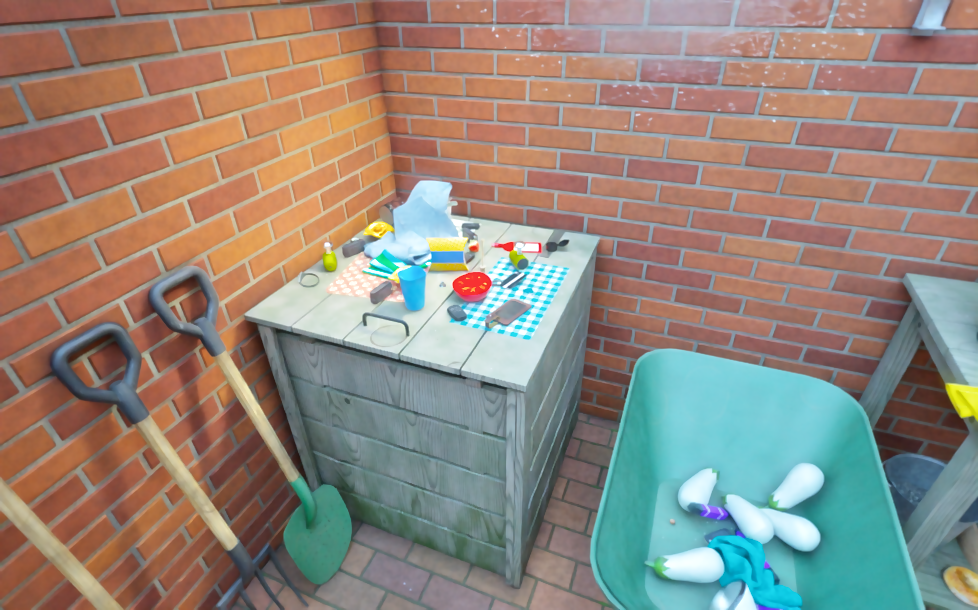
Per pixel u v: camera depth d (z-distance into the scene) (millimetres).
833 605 1110
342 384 1376
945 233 1338
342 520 1606
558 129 1579
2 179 819
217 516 1199
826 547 1215
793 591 1204
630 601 1074
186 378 1213
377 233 1621
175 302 1152
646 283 1735
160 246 1090
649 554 1287
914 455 1460
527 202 1745
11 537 929
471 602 1519
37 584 986
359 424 1445
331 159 1552
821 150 1349
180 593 1325
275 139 1328
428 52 1605
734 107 1371
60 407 967
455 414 1263
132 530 1157
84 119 908
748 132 1388
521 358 1143
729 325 1701
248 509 1503
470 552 1581
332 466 1626
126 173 994
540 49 1477
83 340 956
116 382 1020
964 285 1336
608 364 1972
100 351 1014
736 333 1710
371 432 1443
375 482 1577
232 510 1443
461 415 1257
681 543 1310
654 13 1329
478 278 1368
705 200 1522
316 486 1695
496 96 1596
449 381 1209
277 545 1667
